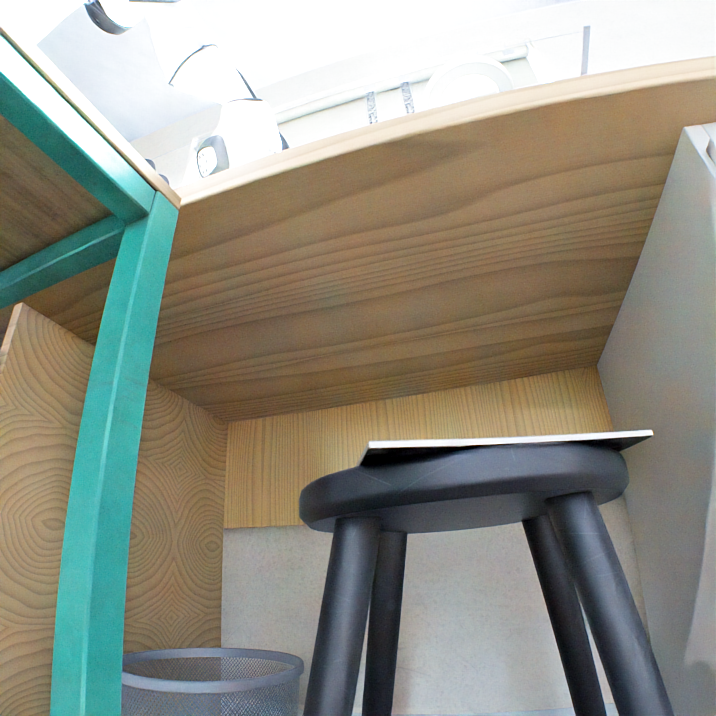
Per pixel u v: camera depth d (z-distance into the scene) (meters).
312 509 0.340
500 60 1.382
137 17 0.718
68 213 0.373
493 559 0.790
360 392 0.872
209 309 0.588
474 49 1.395
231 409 0.930
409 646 0.770
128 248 0.340
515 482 0.270
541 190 0.418
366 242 0.484
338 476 0.319
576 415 0.781
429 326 0.654
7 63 0.227
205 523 0.850
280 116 1.578
